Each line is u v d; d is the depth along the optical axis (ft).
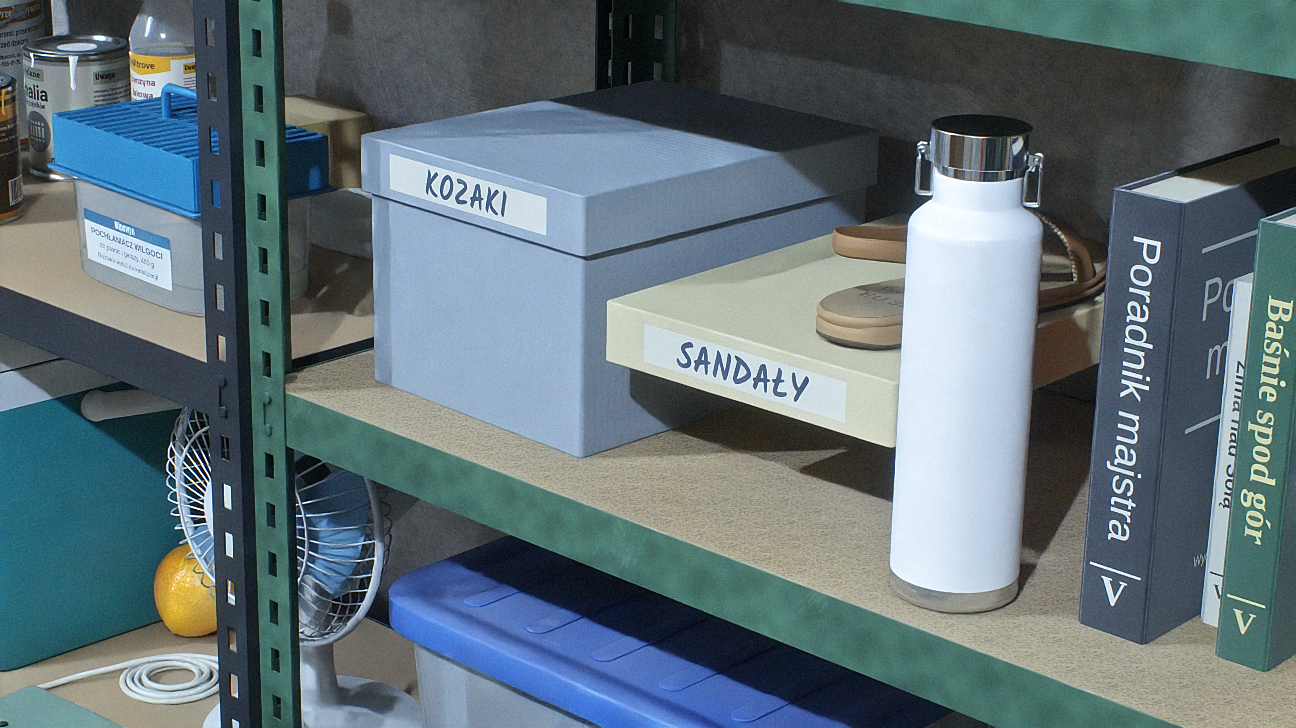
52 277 6.468
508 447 5.316
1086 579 4.464
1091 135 5.635
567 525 5.056
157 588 7.512
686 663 5.555
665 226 5.245
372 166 5.530
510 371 5.360
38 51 7.342
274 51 5.379
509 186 5.207
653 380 5.359
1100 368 4.345
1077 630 4.467
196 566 7.468
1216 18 3.769
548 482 5.121
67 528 7.355
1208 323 4.311
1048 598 4.602
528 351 5.302
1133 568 4.388
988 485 4.442
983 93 5.818
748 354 4.795
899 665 4.508
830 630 4.609
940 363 4.382
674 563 4.861
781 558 4.759
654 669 5.522
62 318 6.210
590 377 5.214
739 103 5.927
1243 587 4.303
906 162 6.021
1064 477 5.208
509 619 5.764
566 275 5.162
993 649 4.382
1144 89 5.511
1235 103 5.361
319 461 6.997
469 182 5.297
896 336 4.743
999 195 4.315
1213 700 4.204
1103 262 5.171
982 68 5.804
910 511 4.505
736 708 5.344
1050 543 4.858
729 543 4.826
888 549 4.813
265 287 5.584
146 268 6.228
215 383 5.802
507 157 5.357
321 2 7.429
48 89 7.347
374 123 7.381
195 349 5.916
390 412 5.515
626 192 5.135
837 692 5.429
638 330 4.986
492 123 5.669
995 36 5.759
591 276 5.144
